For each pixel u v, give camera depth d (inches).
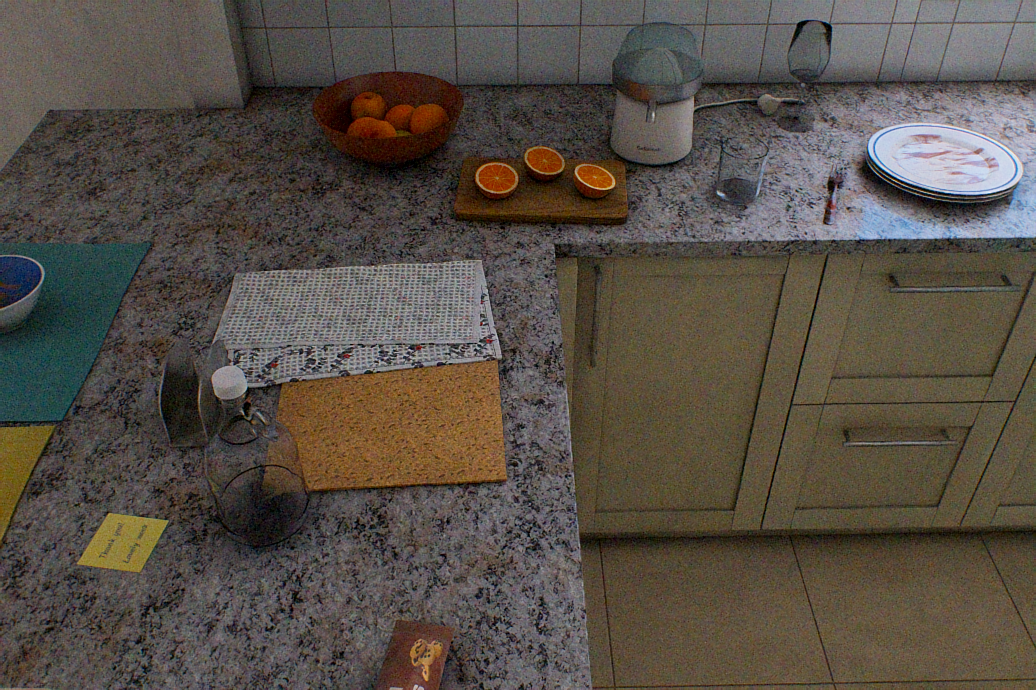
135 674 38.67
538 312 57.10
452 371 52.70
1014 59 80.90
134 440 48.84
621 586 84.57
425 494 46.07
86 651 39.47
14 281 57.08
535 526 44.57
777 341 70.63
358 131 69.30
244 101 78.45
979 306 69.31
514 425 49.71
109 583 42.07
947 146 71.38
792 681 77.48
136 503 45.61
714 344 71.04
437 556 43.23
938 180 67.51
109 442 48.73
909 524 84.38
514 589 41.86
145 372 52.88
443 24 77.89
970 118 76.74
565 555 43.28
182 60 79.65
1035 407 75.56
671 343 70.88
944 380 73.49
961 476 80.52
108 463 47.61
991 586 84.62
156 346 54.61
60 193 67.60
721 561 86.68
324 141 73.61
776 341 70.63
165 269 60.47
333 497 45.92
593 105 78.45
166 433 47.84
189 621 40.59
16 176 69.43
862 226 64.43
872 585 84.69
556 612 40.95
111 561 42.96
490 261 61.20
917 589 84.37
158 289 58.83
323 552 43.39
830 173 69.71
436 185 68.52
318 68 80.03
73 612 40.92
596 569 85.98
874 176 69.59
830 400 74.57
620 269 66.17
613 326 69.73
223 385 38.27
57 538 43.99
